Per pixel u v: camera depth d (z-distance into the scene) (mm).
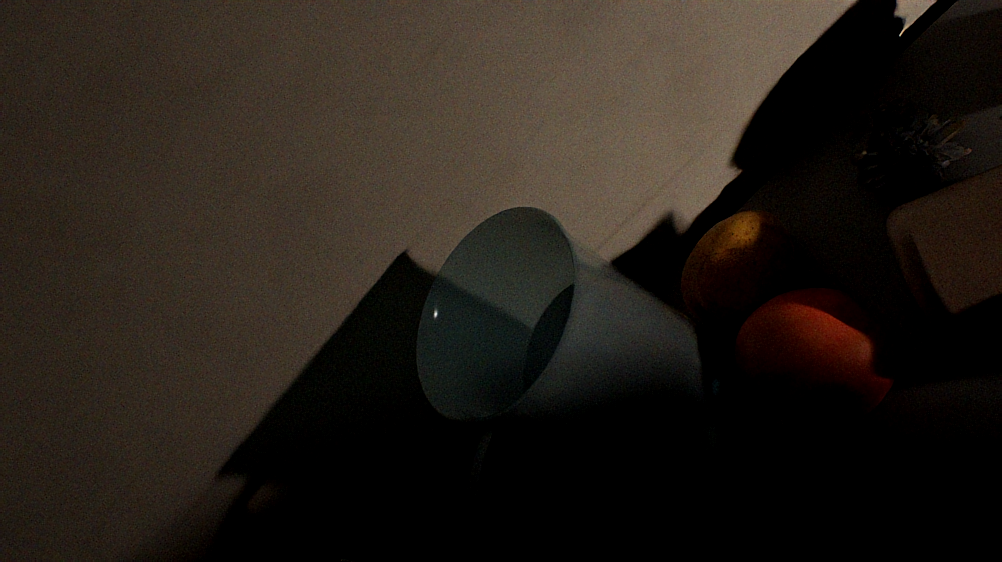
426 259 429
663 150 440
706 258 413
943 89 408
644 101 409
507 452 554
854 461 342
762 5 394
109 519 483
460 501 573
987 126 382
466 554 344
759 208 469
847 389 325
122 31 290
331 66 330
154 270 368
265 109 332
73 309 367
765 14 399
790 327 339
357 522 597
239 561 572
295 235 384
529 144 399
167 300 383
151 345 399
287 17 309
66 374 392
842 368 324
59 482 444
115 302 373
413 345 477
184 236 361
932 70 418
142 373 410
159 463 465
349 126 353
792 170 462
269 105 332
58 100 299
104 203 335
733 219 416
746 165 476
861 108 442
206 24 299
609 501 464
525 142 397
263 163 350
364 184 378
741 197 496
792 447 388
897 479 339
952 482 300
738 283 391
